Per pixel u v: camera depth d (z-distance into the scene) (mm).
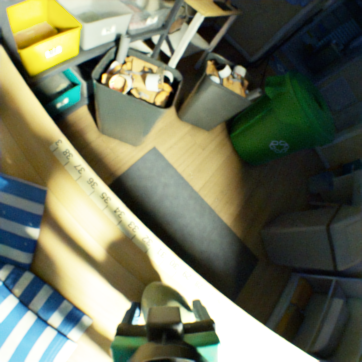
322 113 983
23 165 181
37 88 789
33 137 193
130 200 1082
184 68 1565
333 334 808
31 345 113
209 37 1917
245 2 1568
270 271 1414
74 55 620
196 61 1667
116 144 1132
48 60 530
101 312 179
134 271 211
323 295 1328
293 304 1301
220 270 1213
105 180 1051
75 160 213
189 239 1178
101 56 1027
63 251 181
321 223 994
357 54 2029
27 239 160
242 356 234
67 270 177
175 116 1377
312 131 918
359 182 1413
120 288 198
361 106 2513
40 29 560
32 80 529
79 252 189
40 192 177
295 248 1160
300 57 3489
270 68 2381
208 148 1433
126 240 217
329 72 2632
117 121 909
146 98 779
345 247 848
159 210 1143
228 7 892
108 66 789
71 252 185
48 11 542
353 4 2963
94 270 191
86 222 202
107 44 710
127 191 1088
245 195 1480
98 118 926
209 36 1925
